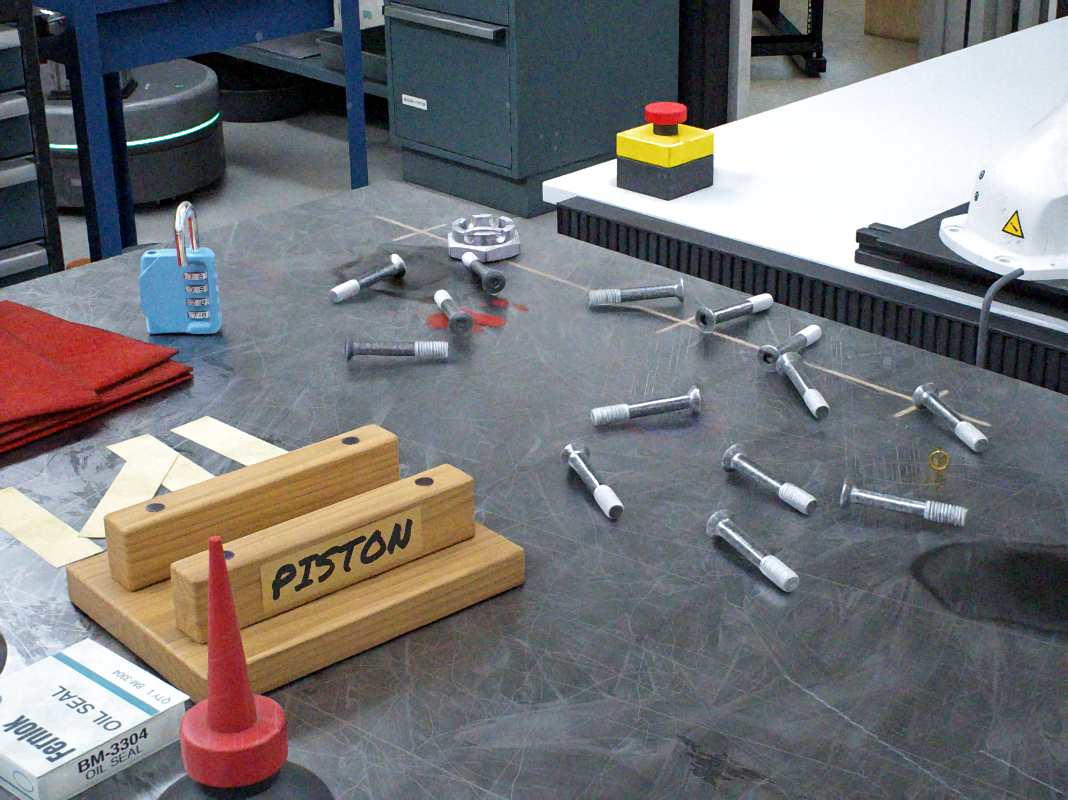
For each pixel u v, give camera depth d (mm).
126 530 765
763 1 5801
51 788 667
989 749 694
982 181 1509
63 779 670
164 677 747
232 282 1172
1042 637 766
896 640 766
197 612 730
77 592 795
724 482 902
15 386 986
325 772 687
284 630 746
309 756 697
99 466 930
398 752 698
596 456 931
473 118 4114
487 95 4058
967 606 790
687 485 900
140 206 4261
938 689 732
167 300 1082
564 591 807
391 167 4512
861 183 1804
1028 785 673
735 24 4394
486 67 4033
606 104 4193
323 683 743
